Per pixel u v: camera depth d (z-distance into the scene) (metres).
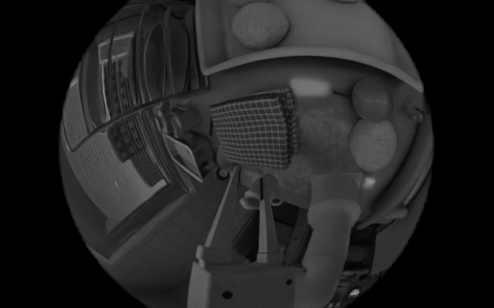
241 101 0.169
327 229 0.121
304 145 0.217
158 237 0.582
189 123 0.350
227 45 0.186
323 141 0.189
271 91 0.176
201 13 0.105
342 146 0.167
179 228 0.793
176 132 0.353
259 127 0.190
